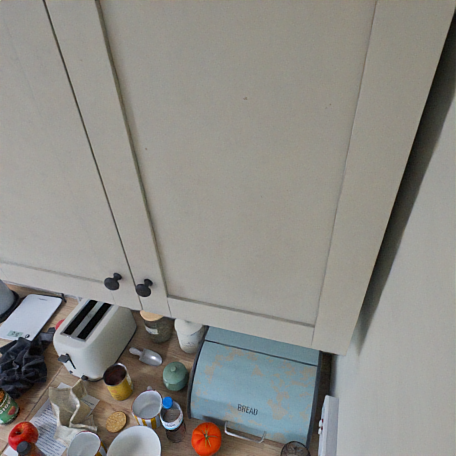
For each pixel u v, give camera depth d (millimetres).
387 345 493
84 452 1030
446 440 269
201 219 581
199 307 729
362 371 648
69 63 460
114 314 1198
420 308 377
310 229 532
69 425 1092
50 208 672
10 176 646
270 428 1008
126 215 614
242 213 549
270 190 508
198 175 526
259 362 1049
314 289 611
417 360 361
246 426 1032
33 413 1129
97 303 1232
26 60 475
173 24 402
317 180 476
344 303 601
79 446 1027
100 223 647
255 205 532
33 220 712
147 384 1192
